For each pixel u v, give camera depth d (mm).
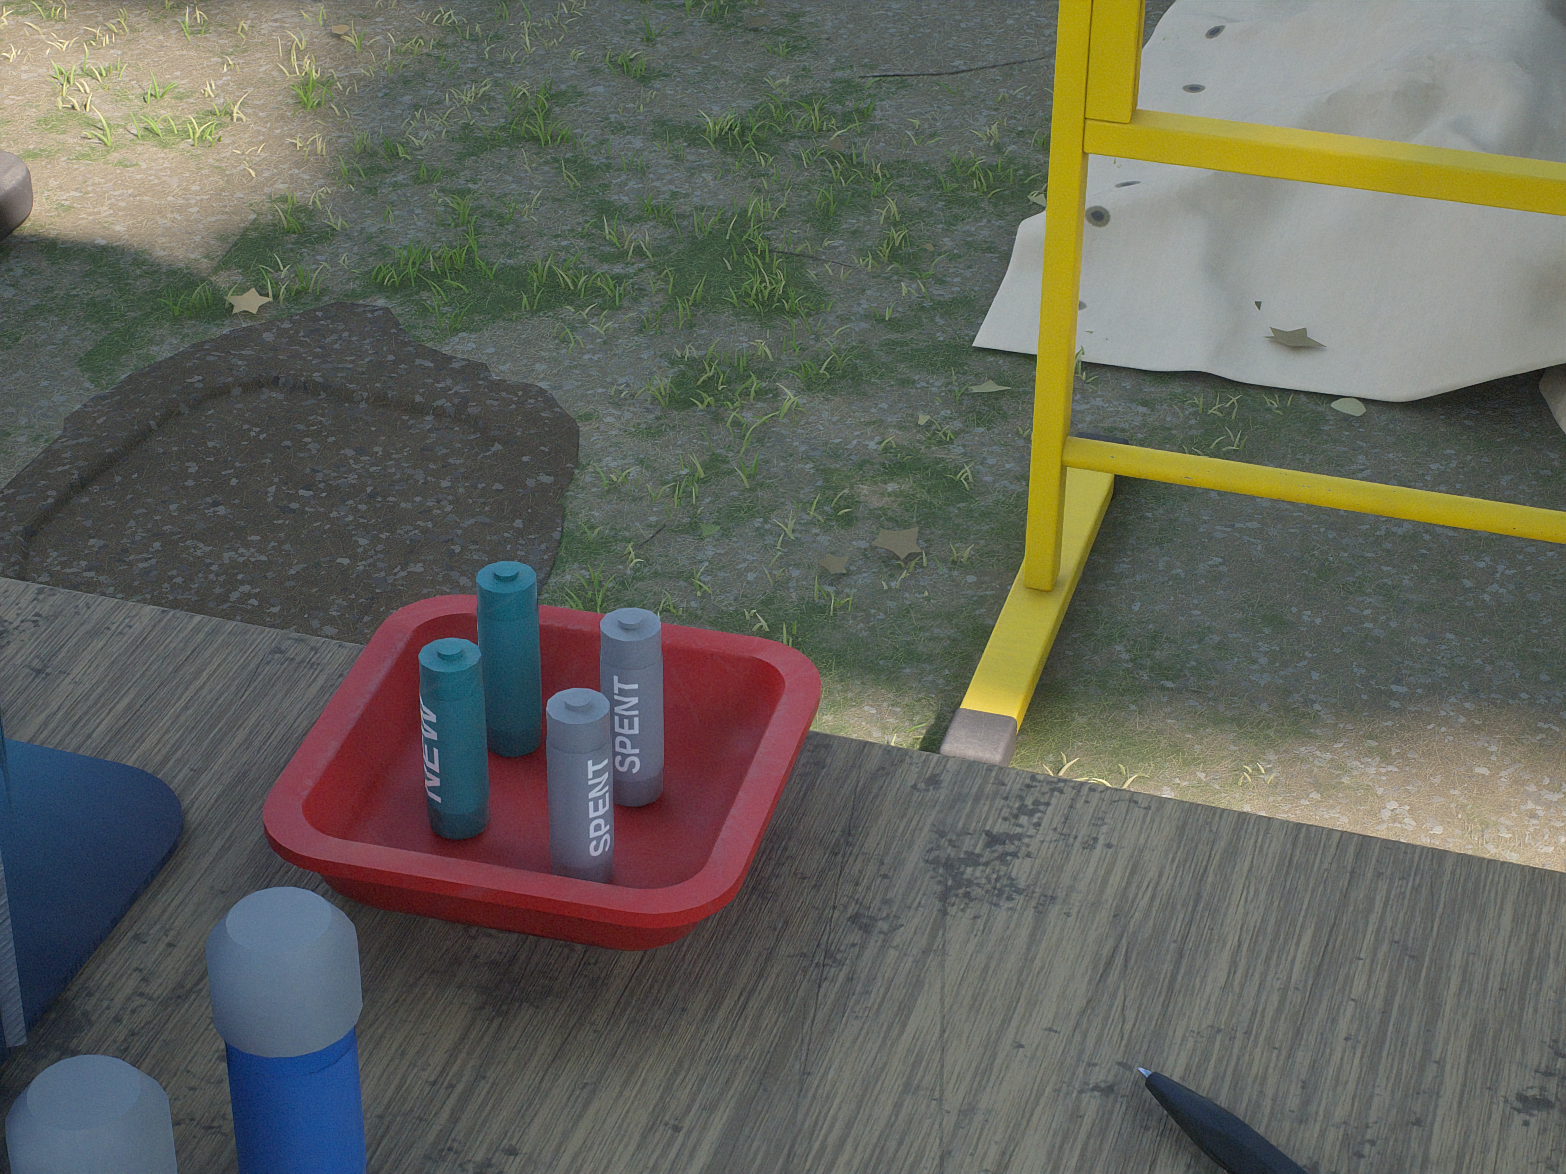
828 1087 678
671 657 777
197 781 768
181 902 728
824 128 3004
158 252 2769
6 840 742
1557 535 2134
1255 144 2043
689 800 759
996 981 708
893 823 757
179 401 2531
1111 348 2634
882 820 758
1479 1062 687
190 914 724
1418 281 2632
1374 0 3051
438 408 2529
